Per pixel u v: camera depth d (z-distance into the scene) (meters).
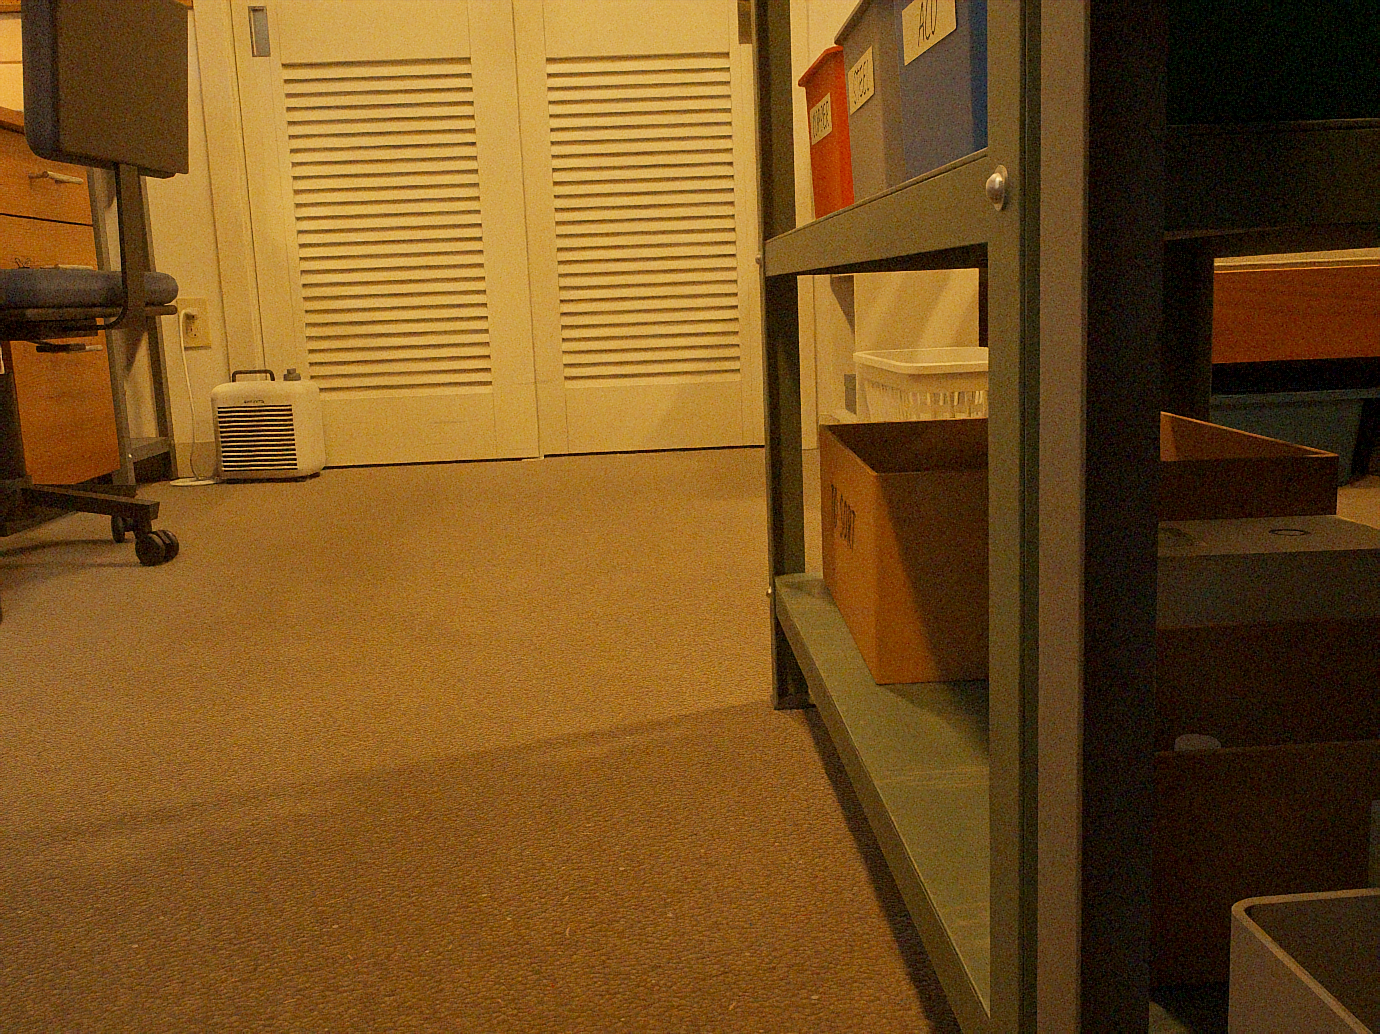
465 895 0.848
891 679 0.858
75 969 0.772
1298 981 0.298
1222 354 2.160
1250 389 2.274
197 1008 0.723
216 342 3.036
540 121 3.051
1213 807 0.470
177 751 1.150
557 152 3.068
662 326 3.155
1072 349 0.336
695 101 3.072
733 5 3.028
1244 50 0.410
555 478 2.809
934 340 2.716
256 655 1.461
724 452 3.145
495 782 1.045
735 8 3.030
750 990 0.718
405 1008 0.714
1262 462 0.837
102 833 0.974
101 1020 0.715
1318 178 0.382
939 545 0.843
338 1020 0.705
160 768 1.109
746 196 3.102
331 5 2.951
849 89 0.896
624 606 1.622
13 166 2.322
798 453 1.192
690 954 0.760
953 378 2.164
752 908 0.814
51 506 2.020
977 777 0.692
